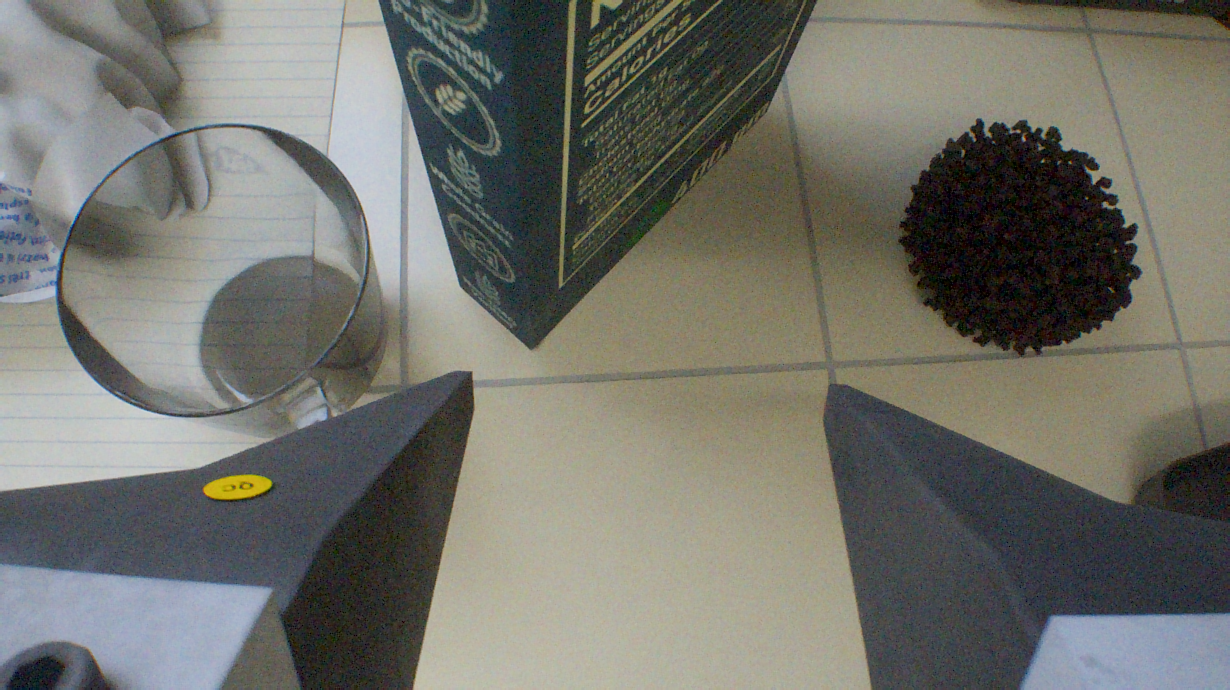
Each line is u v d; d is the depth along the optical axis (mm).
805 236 298
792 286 292
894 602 78
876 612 84
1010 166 283
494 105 140
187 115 290
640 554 261
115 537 56
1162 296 306
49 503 61
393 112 298
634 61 164
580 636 253
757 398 279
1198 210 319
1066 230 268
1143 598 53
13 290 257
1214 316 305
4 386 257
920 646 70
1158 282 307
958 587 63
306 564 55
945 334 292
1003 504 68
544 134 154
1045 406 288
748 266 293
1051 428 286
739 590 261
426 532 88
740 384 280
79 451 254
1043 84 329
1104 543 60
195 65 297
